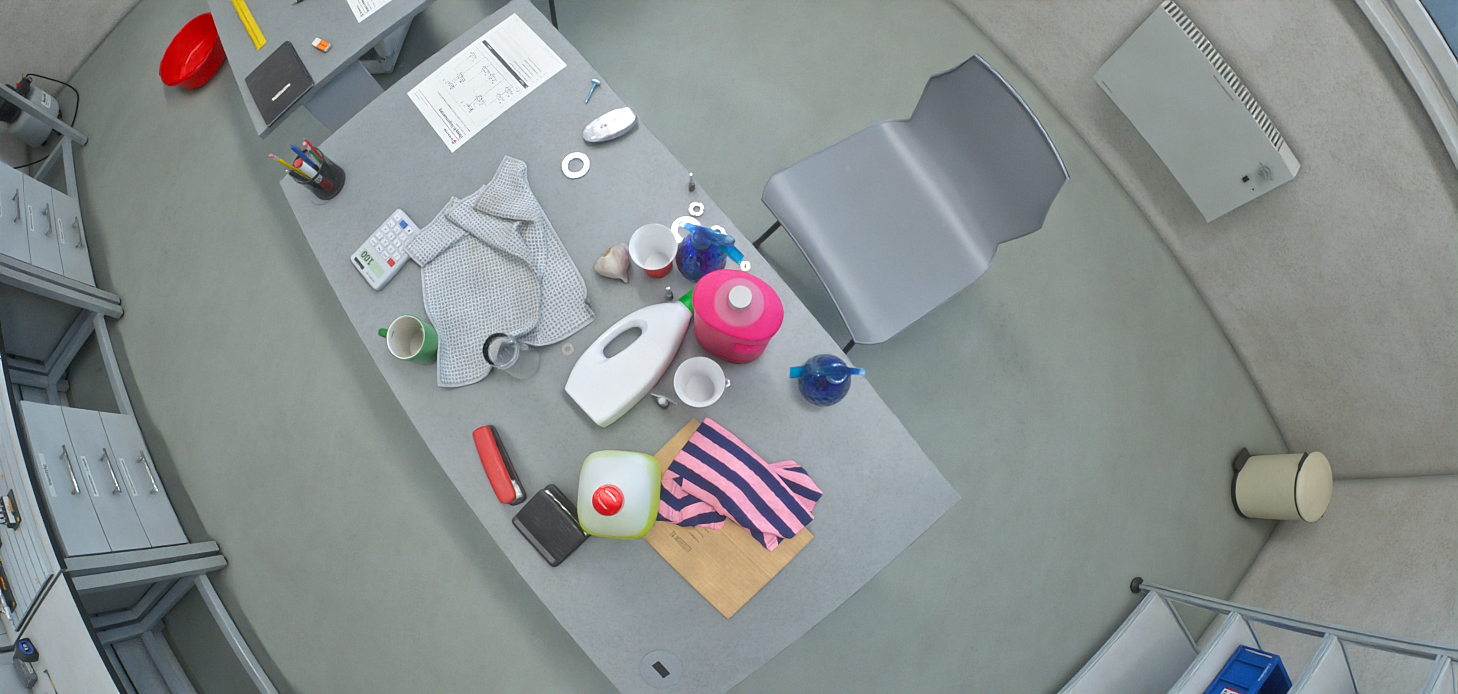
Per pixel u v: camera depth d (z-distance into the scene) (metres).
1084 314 1.879
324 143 1.176
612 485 0.794
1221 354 1.861
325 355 1.822
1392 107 0.816
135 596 1.461
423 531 1.729
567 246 1.136
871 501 1.059
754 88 2.004
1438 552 0.873
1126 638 1.536
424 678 1.640
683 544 1.039
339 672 1.628
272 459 1.754
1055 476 1.781
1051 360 1.849
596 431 1.076
